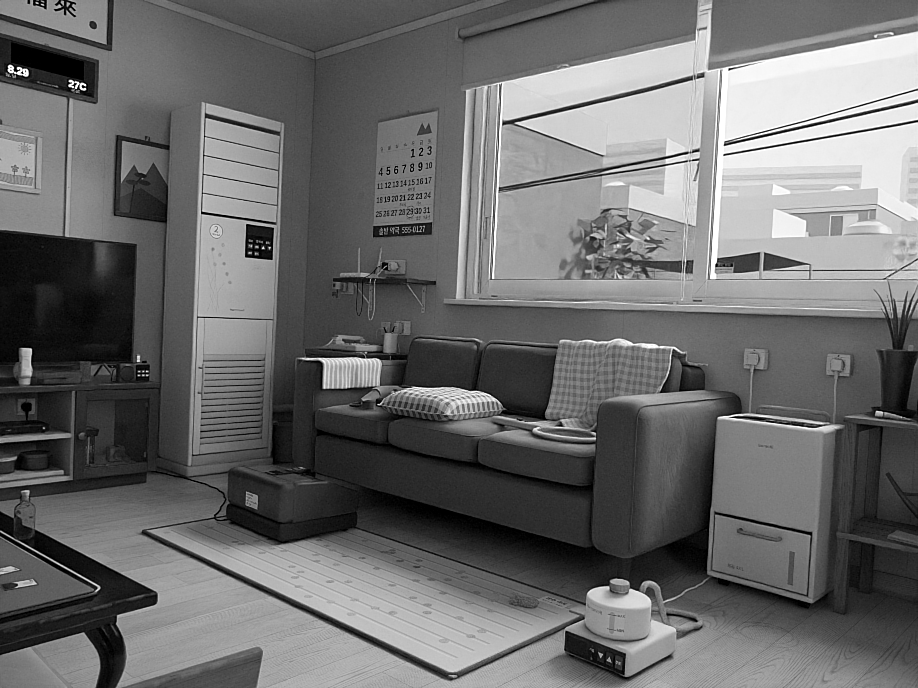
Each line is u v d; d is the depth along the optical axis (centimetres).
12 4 331.4
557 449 241.0
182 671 82.6
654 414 227.8
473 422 276.5
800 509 228.5
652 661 184.7
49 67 341.5
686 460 244.7
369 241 416.7
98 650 135.6
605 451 227.6
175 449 374.0
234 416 389.3
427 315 386.9
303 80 444.4
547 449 242.9
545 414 291.5
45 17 341.3
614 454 225.6
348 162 429.0
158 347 389.6
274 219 393.5
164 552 253.9
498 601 222.0
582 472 233.4
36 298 327.4
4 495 307.8
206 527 281.9
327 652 185.3
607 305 310.7
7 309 319.5
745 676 183.4
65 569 147.0
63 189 351.9
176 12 386.3
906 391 232.7
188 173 367.8
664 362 268.1
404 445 283.4
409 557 258.5
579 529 235.8
